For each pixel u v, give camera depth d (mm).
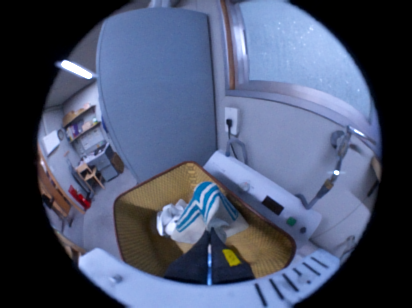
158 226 222
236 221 167
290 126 257
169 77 309
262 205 293
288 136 276
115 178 1725
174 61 281
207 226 89
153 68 254
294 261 264
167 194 309
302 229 173
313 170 226
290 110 235
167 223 234
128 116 286
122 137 302
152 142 393
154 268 121
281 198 269
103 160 1407
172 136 441
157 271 118
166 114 379
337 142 118
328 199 175
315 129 187
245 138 445
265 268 100
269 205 279
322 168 194
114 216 147
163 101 346
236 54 292
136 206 245
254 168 468
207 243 63
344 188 115
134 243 146
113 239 681
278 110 269
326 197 184
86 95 870
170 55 257
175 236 194
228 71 340
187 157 546
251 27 176
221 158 478
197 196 121
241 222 175
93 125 1201
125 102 256
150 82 278
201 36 258
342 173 125
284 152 310
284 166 327
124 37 100
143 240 190
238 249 199
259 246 182
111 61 136
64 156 598
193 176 338
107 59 119
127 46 137
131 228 183
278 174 362
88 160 1146
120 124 278
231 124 432
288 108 238
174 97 364
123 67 182
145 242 191
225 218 144
